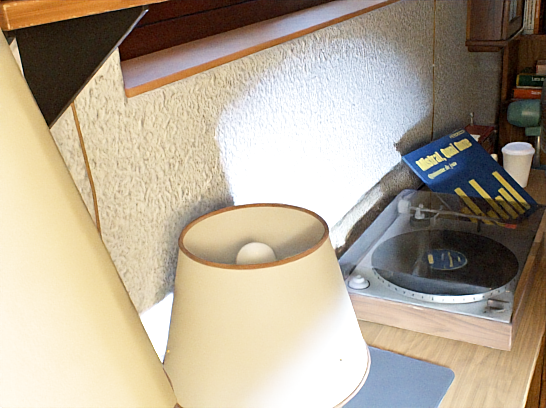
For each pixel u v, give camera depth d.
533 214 1.786
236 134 1.067
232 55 1.029
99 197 0.802
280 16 1.455
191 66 0.945
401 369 1.194
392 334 1.305
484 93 2.831
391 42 1.681
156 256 0.918
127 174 0.843
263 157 1.157
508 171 1.957
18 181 0.212
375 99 1.628
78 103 0.752
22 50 0.665
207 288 0.681
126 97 0.832
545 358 1.706
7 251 0.200
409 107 1.889
